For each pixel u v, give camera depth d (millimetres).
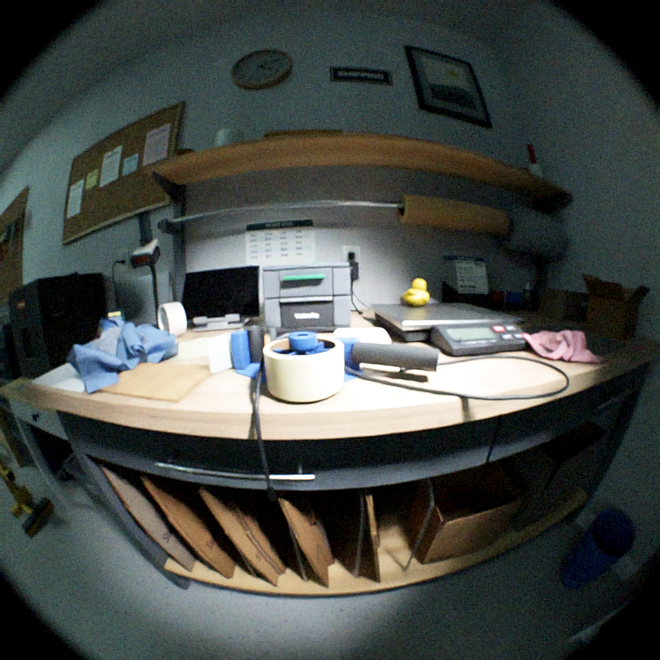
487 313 540
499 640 215
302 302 566
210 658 238
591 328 511
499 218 753
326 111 802
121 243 893
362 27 632
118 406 248
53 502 591
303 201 774
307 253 953
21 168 587
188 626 345
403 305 692
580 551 308
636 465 321
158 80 660
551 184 634
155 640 224
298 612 498
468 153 621
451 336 408
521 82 599
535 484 509
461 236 949
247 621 434
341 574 527
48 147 622
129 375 325
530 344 372
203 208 889
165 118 738
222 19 530
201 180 813
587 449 442
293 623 450
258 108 783
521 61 484
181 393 276
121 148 749
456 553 507
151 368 360
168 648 214
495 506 562
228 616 439
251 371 358
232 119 790
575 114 403
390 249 959
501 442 341
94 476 349
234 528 418
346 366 349
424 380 311
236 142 601
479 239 952
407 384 303
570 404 337
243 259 950
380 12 571
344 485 342
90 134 689
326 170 875
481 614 360
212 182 863
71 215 803
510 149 832
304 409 256
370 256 964
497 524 476
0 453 581
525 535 494
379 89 770
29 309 500
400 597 534
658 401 286
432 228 941
